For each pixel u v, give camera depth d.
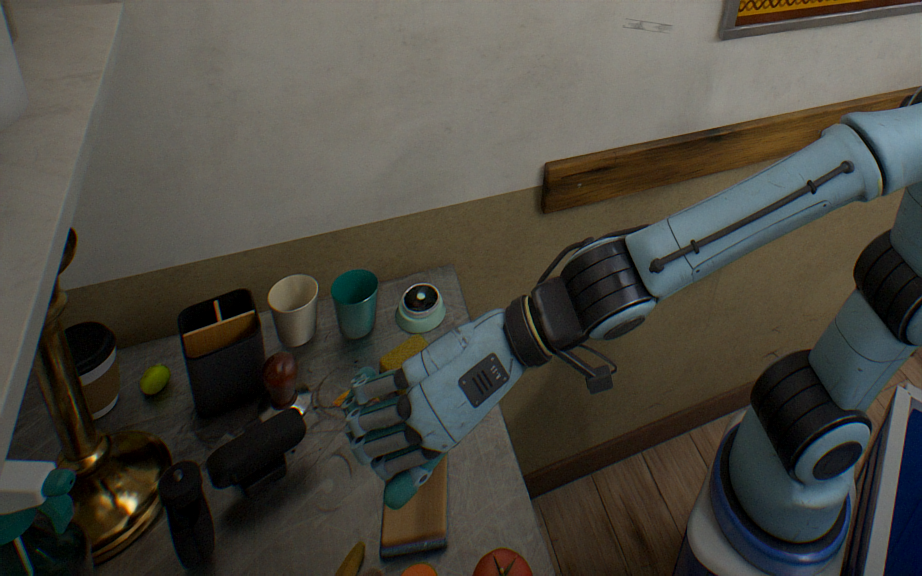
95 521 0.684
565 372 1.421
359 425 0.625
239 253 0.953
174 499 0.624
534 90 1.053
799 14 1.232
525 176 1.125
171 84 0.810
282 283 0.916
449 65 0.966
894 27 1.385
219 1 0.791
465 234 1.124
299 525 0.732
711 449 1.720
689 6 1.115
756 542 0.935
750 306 1.631
